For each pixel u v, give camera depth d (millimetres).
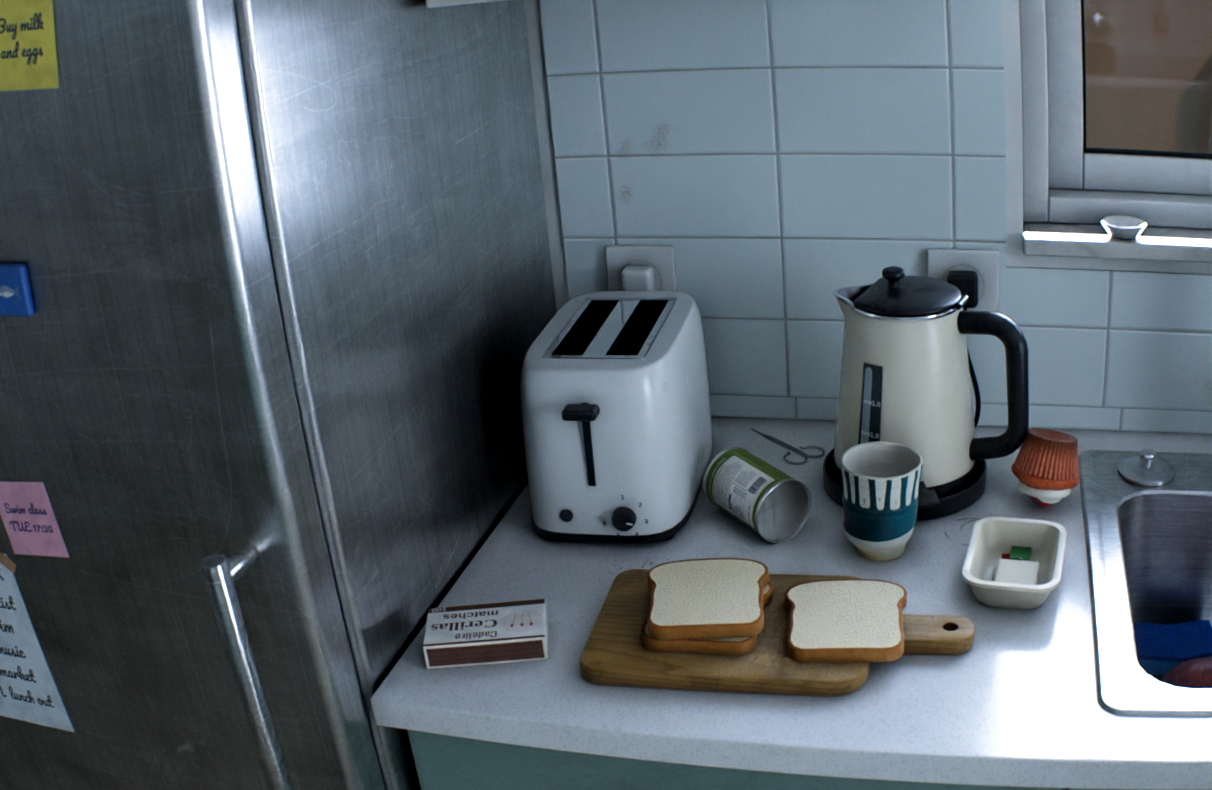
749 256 1463
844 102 1357
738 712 1014
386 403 1102
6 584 1090
